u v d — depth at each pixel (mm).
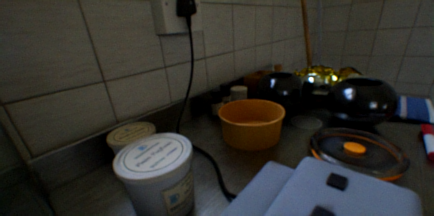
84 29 350
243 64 759
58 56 331
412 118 458
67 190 342
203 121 555
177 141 284
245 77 697
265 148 406
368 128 447
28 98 315
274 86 530
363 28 1180
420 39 1042
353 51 1252
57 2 315
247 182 324
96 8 357
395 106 401
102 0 361
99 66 382
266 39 852
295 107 592
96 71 379
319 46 1231
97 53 374
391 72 1166
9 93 297
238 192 306
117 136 356
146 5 424
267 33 847
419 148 367
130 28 410
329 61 1361
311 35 1291
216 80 657
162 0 402
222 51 648
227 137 428
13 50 290
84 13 345
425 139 376
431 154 331
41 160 323
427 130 392
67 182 360
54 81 334
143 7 420
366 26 1167
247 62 777
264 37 835
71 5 329
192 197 285
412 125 443
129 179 217
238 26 684
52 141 350
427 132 387
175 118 522
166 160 243
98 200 314
